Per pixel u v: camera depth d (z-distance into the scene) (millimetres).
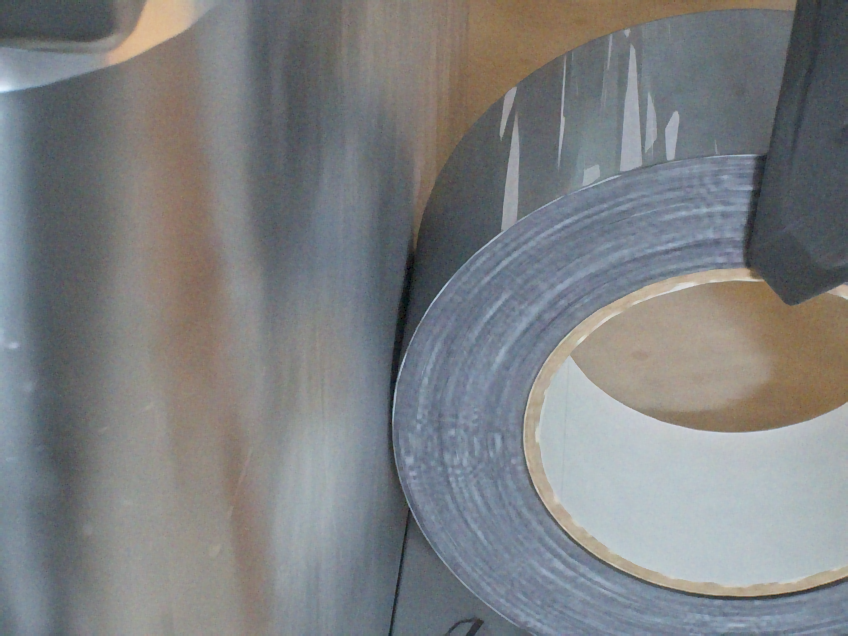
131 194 211
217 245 225
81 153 205
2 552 232
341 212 309
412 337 395
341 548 343
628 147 374
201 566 248
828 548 429
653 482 449
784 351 531
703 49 391
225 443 241
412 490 419
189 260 221
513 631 453
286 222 255
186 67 208
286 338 262
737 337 535
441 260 396
